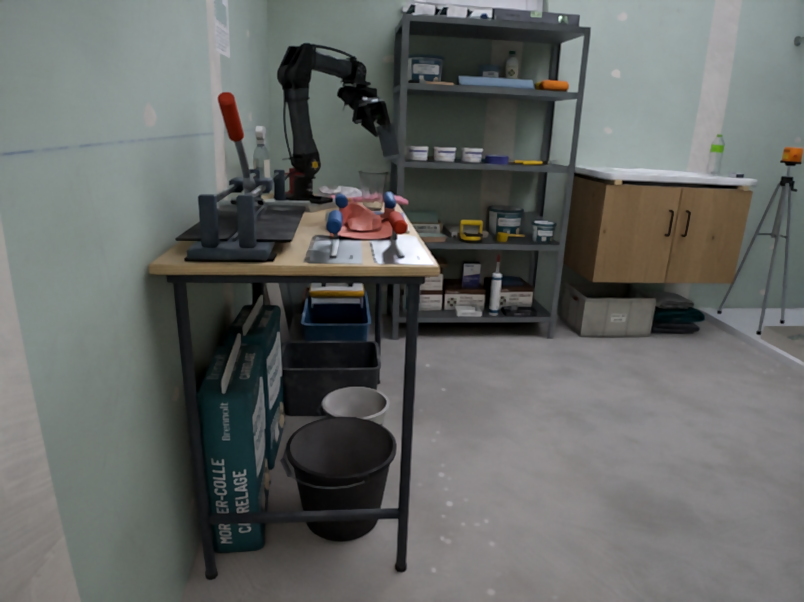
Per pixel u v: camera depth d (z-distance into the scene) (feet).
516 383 7.656
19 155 1.967
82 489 2.469
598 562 4.479
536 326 9.896
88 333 2.554
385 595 4.097
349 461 5.178
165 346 3.706
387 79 8.912
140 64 3.170
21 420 1.984
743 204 8.660
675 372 8.180
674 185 8.610
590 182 8.865
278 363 5.812
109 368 2.791
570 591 4.181
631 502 5.238
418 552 4.538
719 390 7.635
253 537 4.368
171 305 3.839
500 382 7.669
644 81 9.341
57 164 2.248
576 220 9.417
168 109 3.717
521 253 10.123
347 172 9.328
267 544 4.552
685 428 6.607
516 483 5.484
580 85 8.027
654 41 9.139
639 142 9.680
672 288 10.683
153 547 3.409
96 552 2.595
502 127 9.350
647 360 8.585
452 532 4.782
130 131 3.046
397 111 9.048
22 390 1.995
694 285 10.717
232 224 3.991
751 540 4.743
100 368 2.684
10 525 1.894
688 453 6.080
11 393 1.922
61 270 2.296
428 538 4.701
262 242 3.533
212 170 5.031
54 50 2.190
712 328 10.134
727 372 8.236
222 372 4.262
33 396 2.072
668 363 8.497
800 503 5.245
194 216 4.431
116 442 2.869
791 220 10.489
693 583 4.267
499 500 5.222
